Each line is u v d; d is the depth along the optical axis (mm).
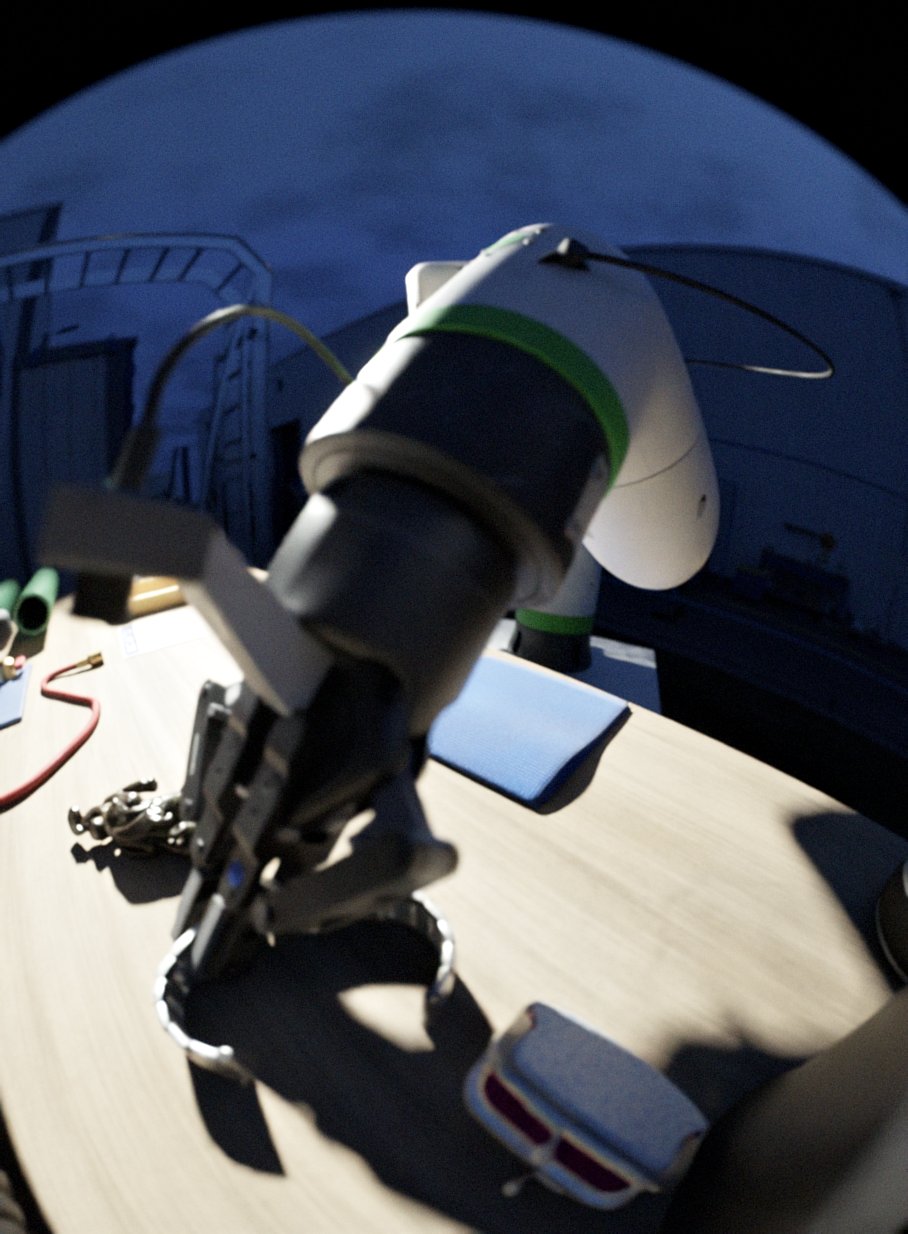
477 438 94
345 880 102
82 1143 66
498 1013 135
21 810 207
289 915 108
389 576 106
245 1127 91
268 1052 118
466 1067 117
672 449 158
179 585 101
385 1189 77
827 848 186
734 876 182
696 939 153
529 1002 126
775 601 5892
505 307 93
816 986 114
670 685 3186
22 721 302
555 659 690
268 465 2883
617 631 3427
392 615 107
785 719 2474
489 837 217
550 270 93
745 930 152
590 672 705
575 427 103
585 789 251
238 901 120
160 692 353
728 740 2829
